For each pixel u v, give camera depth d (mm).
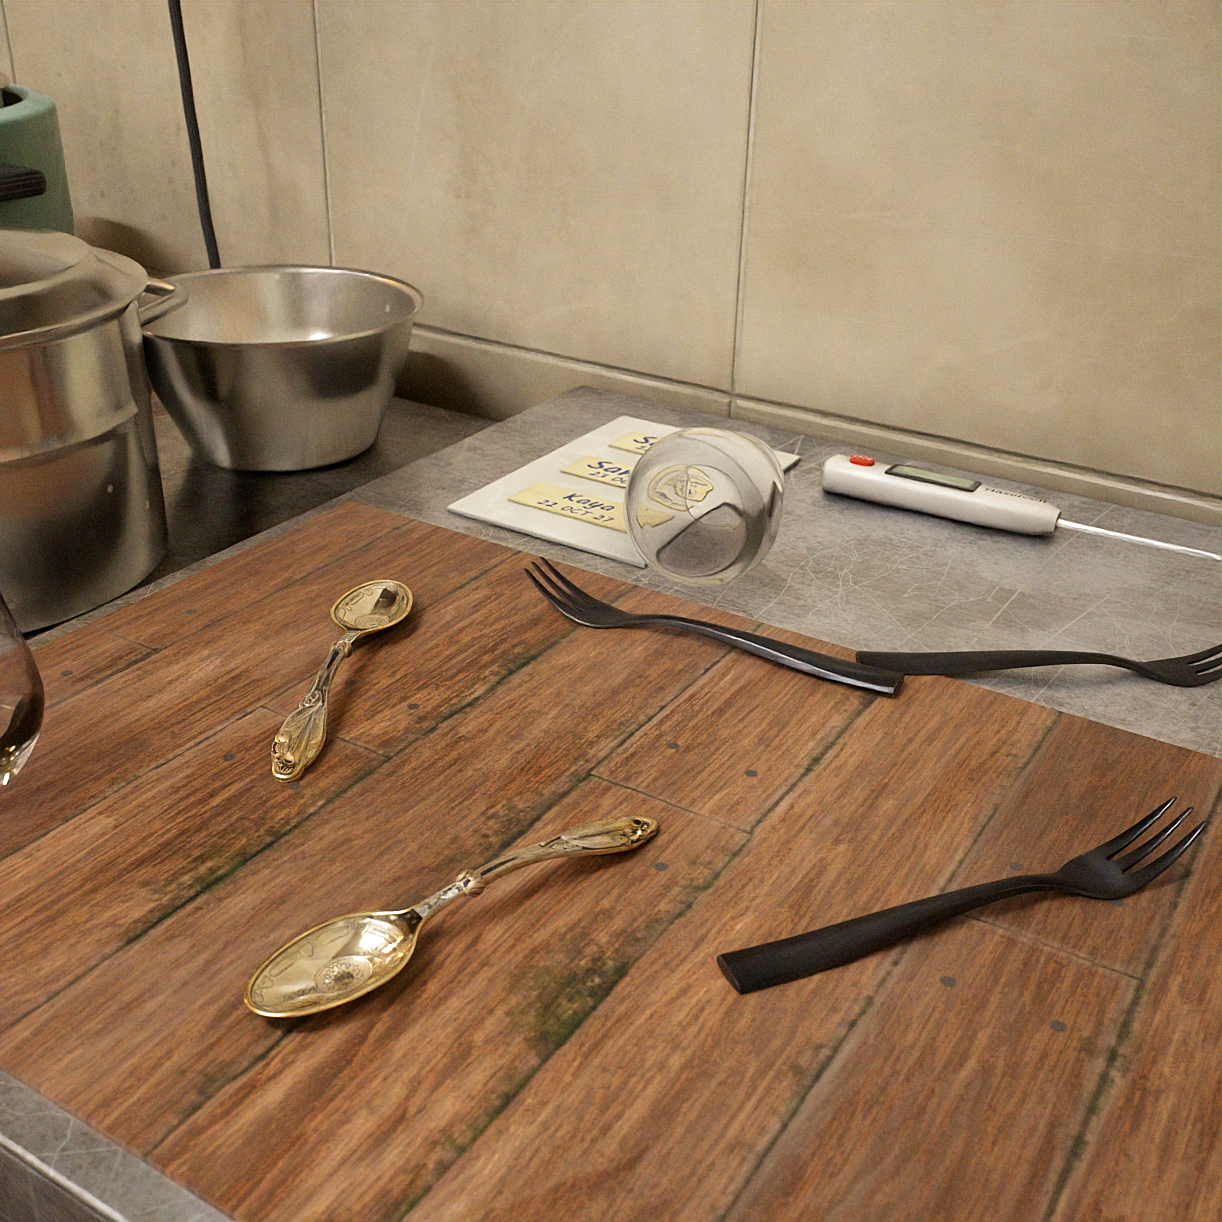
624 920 390
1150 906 401
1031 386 687
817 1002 362
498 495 663
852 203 701
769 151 714
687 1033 351
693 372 790
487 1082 335
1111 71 614
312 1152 315
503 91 786
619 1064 341
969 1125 327
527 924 387
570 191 788
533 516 642
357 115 849
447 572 587
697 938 384
